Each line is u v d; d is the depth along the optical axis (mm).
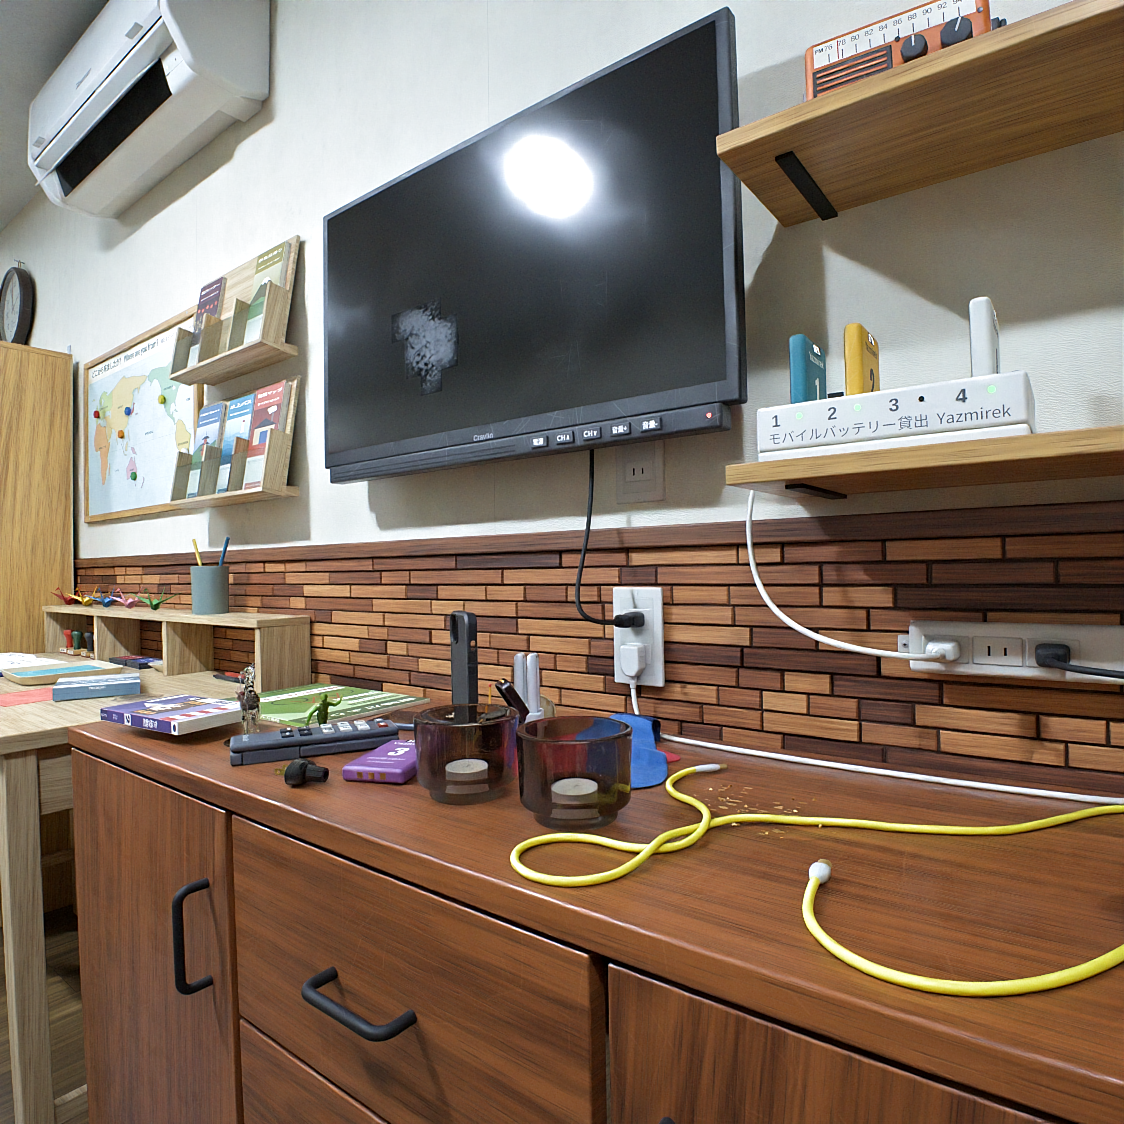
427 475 1111
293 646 1257
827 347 738
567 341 851
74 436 2043
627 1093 392
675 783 644
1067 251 609
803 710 748
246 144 1449
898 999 314
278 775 688
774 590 767
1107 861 448
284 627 1243
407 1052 507
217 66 1305
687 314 754
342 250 1122
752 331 787
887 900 409
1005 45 486
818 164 638
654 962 379
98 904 865
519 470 996
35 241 2280
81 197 1719
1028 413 505
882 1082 310
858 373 596
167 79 1351
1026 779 625
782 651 761
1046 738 618
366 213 1085
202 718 829
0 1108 1180
